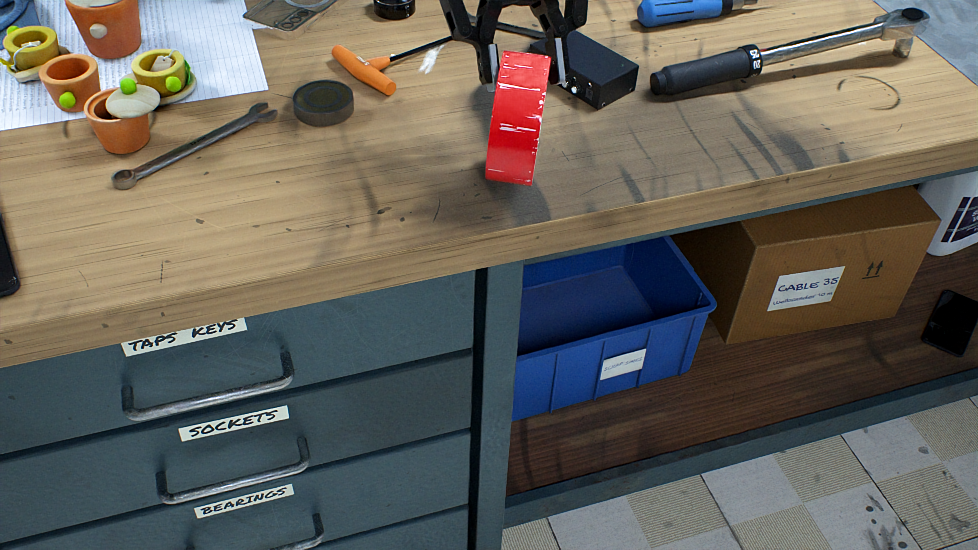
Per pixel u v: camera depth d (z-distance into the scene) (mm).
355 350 939
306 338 904
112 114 863
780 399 1559
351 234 825
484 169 896
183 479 994
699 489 1690
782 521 1648
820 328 1674
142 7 1096
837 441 1775
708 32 1095
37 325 742
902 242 1552
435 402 1042
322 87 960
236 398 872
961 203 1724
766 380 1588
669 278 1598
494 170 759
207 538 1084
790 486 1700
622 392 1560
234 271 787
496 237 839
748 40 1085
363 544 1204
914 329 1683
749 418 1529
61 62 941
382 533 1200
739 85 1016
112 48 999
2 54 1015
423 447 1095
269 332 882
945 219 1762
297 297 812
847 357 1631
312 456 1038
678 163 913
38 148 899
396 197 863
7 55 1014
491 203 861
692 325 1491
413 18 1097
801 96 1004
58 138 912
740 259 1535
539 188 878
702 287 1504
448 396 1042
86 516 985
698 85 987
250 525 1093
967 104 1004
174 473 982
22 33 982
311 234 823
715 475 1712
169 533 1053
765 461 1738
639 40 1077
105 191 856
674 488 1690
